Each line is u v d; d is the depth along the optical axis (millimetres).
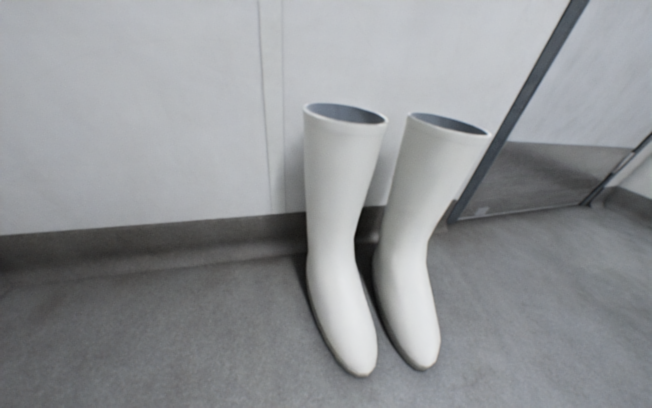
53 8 217
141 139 325
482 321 436
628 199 931
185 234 455
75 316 355
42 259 396
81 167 324
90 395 275
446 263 570
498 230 727
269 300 432
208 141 356
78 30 233
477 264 578
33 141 285
